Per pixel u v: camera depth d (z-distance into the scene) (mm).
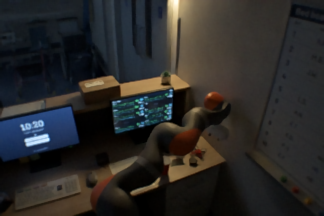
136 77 3502
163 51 2432
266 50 1064
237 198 1538
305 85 899
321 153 885
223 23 1299
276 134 1101
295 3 845
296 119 975
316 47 815
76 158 1560
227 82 1391
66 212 1182
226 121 1484
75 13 5564
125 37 3593
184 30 1707
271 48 1034
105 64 4258
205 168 1504
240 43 1214
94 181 1351
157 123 1788
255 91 1193
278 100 1049
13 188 1294
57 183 1336
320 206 918
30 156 1429
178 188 1497
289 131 1024
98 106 1521
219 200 1768
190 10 1572
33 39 5169
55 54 5830
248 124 1297
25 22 5116
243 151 1386
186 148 1045
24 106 1482
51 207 1202
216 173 1620
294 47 906
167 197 1494
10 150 1343
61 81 4483
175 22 1899
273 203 1221
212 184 1675
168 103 1739
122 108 1577
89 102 1514
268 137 1155
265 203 1283
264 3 1003
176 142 1042
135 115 1656
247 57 1191
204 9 1427
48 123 1382
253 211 1400
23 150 1386
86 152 1618
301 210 1042
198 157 1597
